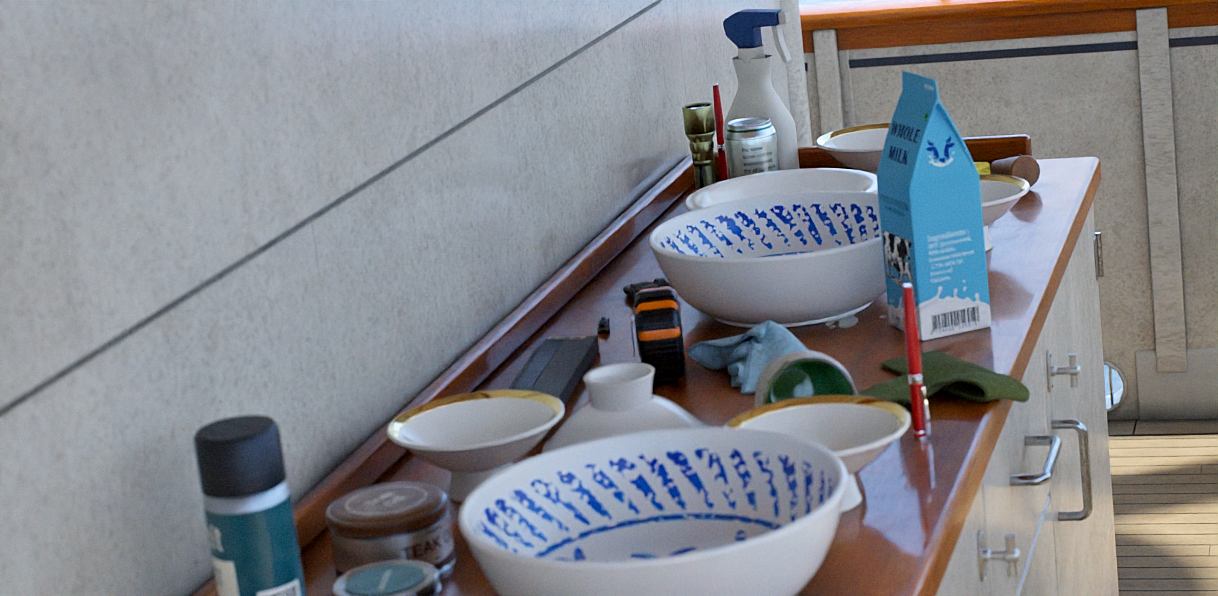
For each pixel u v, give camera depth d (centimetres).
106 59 181.2
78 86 177.1
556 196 282.7
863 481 209.2
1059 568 275.0
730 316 258.1
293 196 211.9
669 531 196.7
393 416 233.3
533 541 193.1
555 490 196.4
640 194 315.5
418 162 241.8
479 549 178.6
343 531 196.9
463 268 252.8
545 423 217.2
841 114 491.6
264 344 206.7
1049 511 268.3
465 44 254.0
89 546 177.4
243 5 203.7
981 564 219.6
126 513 182.8
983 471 216.4
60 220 173.9
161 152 188.9
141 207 185.5
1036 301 258.3
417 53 241.0
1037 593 256.5
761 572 174.0
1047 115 482.1
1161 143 476.6
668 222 271.9
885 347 247.5
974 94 485.0
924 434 217.9
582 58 294.0
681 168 328.4
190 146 193.6
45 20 172.9
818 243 277.1
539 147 277.5
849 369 241.5
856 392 215.4
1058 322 282.1
